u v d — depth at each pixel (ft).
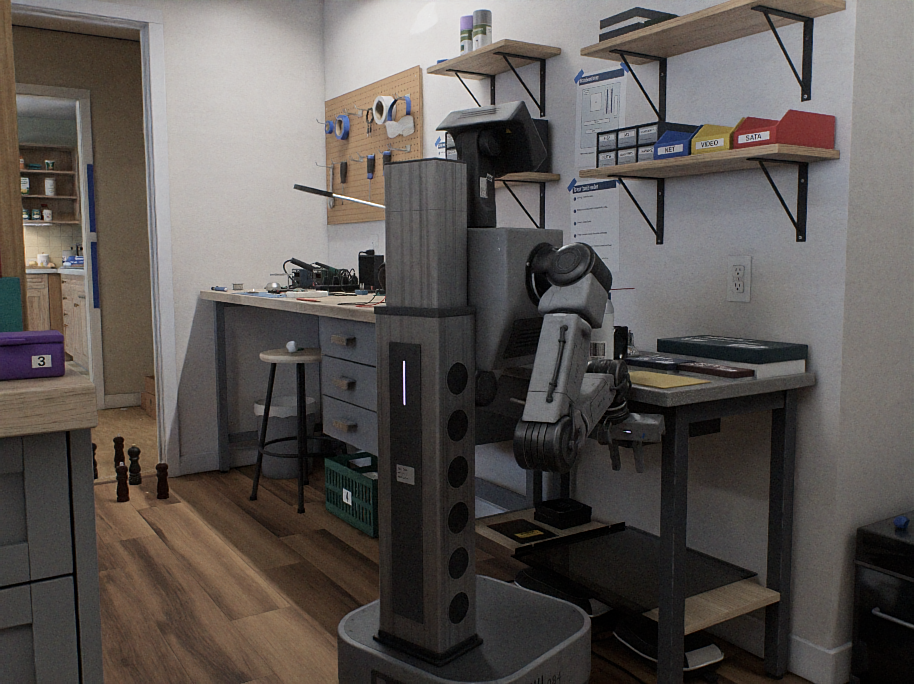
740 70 6.676
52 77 17.134
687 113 7.158
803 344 6.217
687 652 6.455
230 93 12.582
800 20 6.115
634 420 5.485
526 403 4.673
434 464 4.911
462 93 10.065
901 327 6.483
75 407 2.378
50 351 2.523
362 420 8.291
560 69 8.522
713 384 5.677
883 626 6.103
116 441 13.019
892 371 6.464
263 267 13.084
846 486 6.247
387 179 5.043
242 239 12.864
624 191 7.852
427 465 4.949
